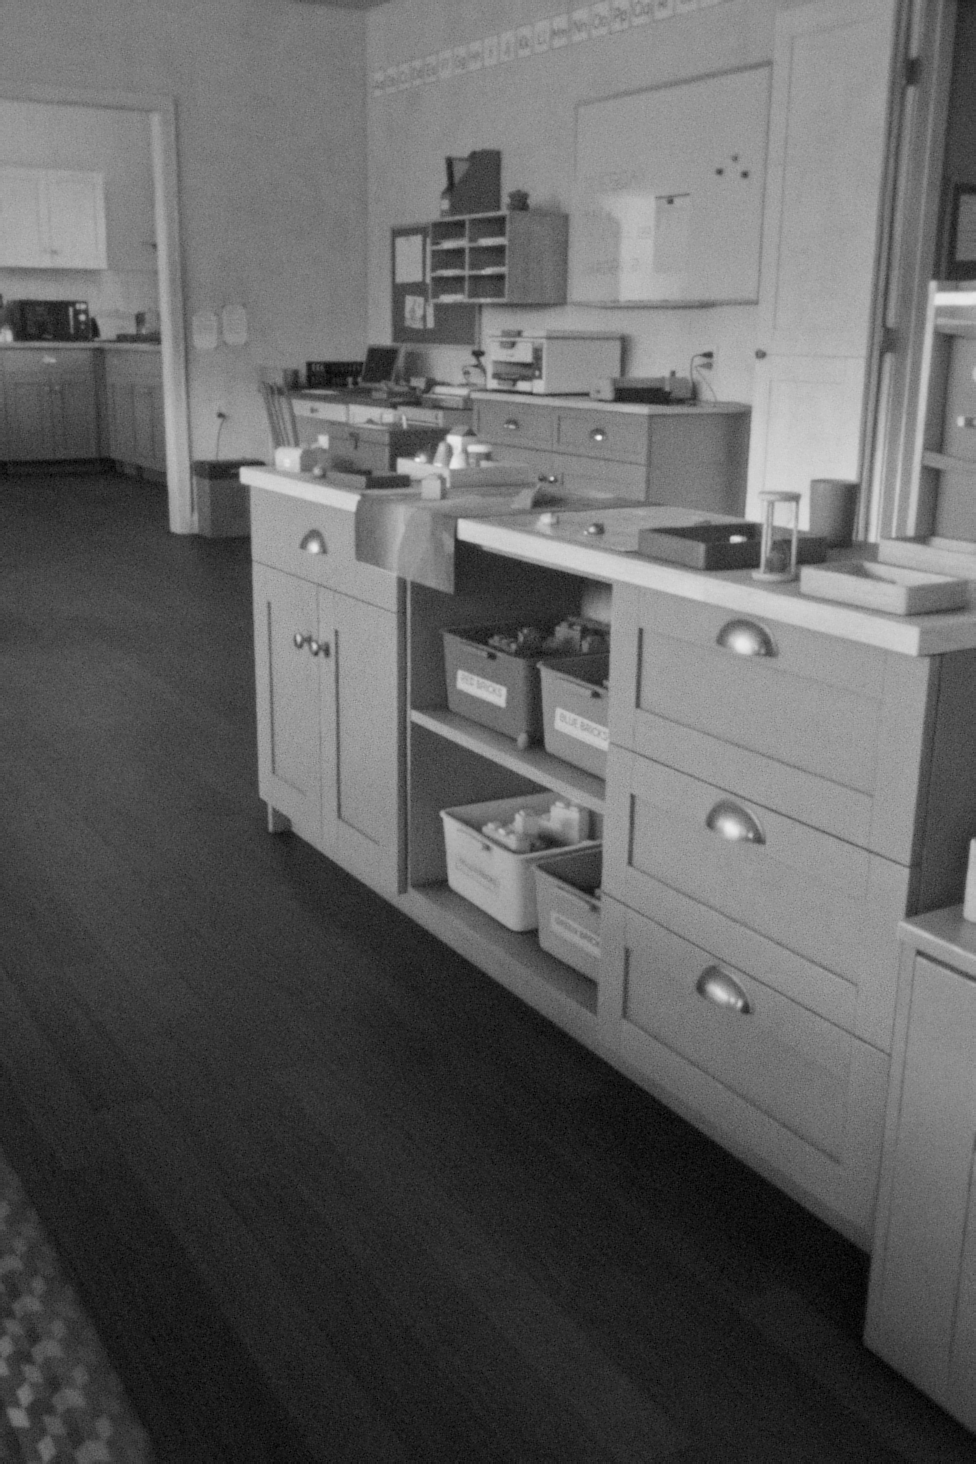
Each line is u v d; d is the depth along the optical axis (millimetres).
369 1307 1620
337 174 7510
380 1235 1749
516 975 2373
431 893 2545
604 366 5769
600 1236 1753
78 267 10397
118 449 10398
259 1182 1853
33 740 3788
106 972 2445
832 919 1625
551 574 2571
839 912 1613
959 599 1520
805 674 1601
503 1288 1656
